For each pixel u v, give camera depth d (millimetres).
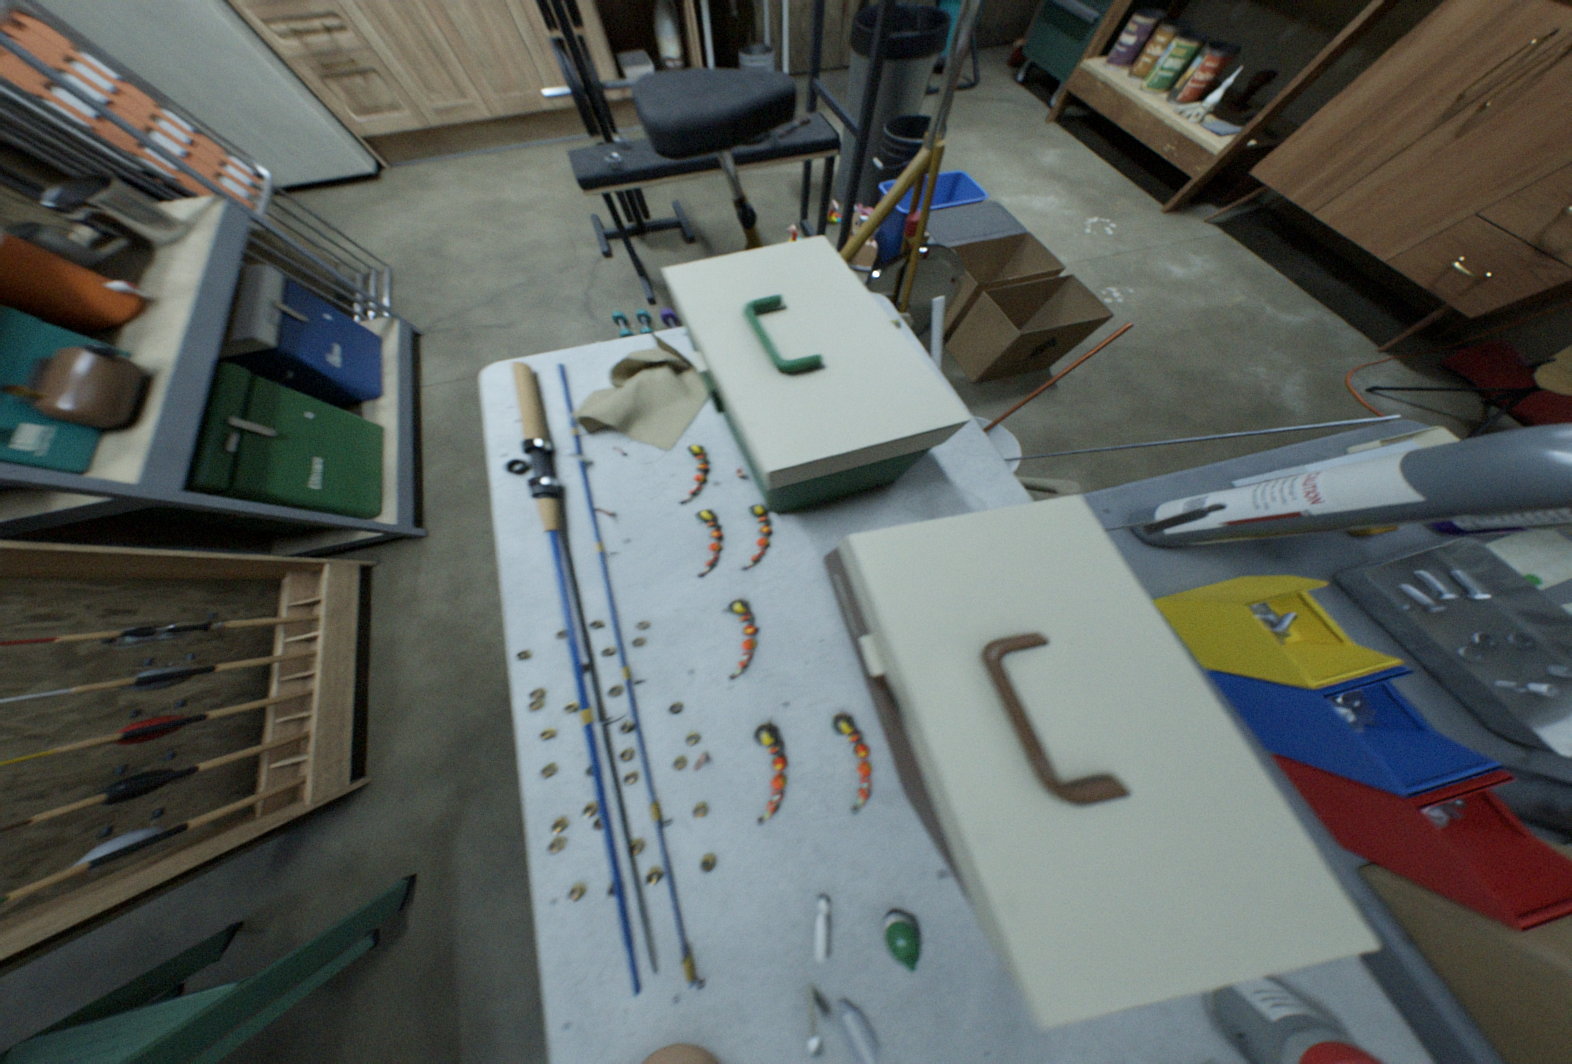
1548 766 314
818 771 325
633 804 319
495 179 1936
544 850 309
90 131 903
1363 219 1288
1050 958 162
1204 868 172
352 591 1062
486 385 497
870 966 278
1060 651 208
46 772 668
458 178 1947
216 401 841
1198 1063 256
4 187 868
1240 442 1251
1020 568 226
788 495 341
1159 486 419
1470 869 236
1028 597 219
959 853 198
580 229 1763
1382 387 1291
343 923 730
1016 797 183
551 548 384
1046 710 197
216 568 886
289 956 658
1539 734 315
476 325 1540
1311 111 1503
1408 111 1151
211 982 809
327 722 902
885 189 1448
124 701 769
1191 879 170
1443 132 1114
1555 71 959
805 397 278
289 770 882
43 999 804
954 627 214
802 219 1690
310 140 1750
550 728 340
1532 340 1270
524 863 873
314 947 687
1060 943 163
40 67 735
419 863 878
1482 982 248
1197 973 159
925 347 1440
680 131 508
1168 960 161
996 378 1372
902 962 257
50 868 641
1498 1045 252
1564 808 279
